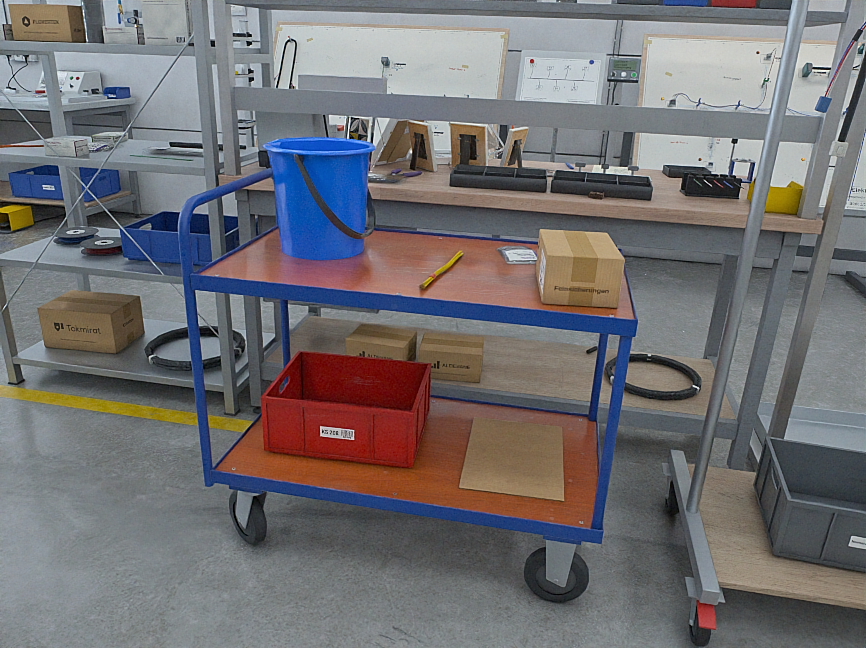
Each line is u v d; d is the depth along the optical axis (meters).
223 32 2.003
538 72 3.816
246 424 2.439
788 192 1.890
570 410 2.266
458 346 2.385
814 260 1.950
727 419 2.191
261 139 2.244
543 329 3.386
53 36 2.133
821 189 1.834
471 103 1.958
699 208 1.945
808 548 1.615
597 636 1.602
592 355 2.623
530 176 2.162
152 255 2.459
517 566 1.814
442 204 2.095
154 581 1.713
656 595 1.731
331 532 1.914
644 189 2.013
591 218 2.020
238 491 1.744
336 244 1.674
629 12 1.774
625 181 2.112
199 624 1.592
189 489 2.073
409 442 1.726
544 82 3.802
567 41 4.275
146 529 1.895
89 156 2.294
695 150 3.794
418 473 1.748
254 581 1.727
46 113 5.170
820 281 1.954
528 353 2.619
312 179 1.594
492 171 2.271
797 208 1.903
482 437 1.917
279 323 2.850
